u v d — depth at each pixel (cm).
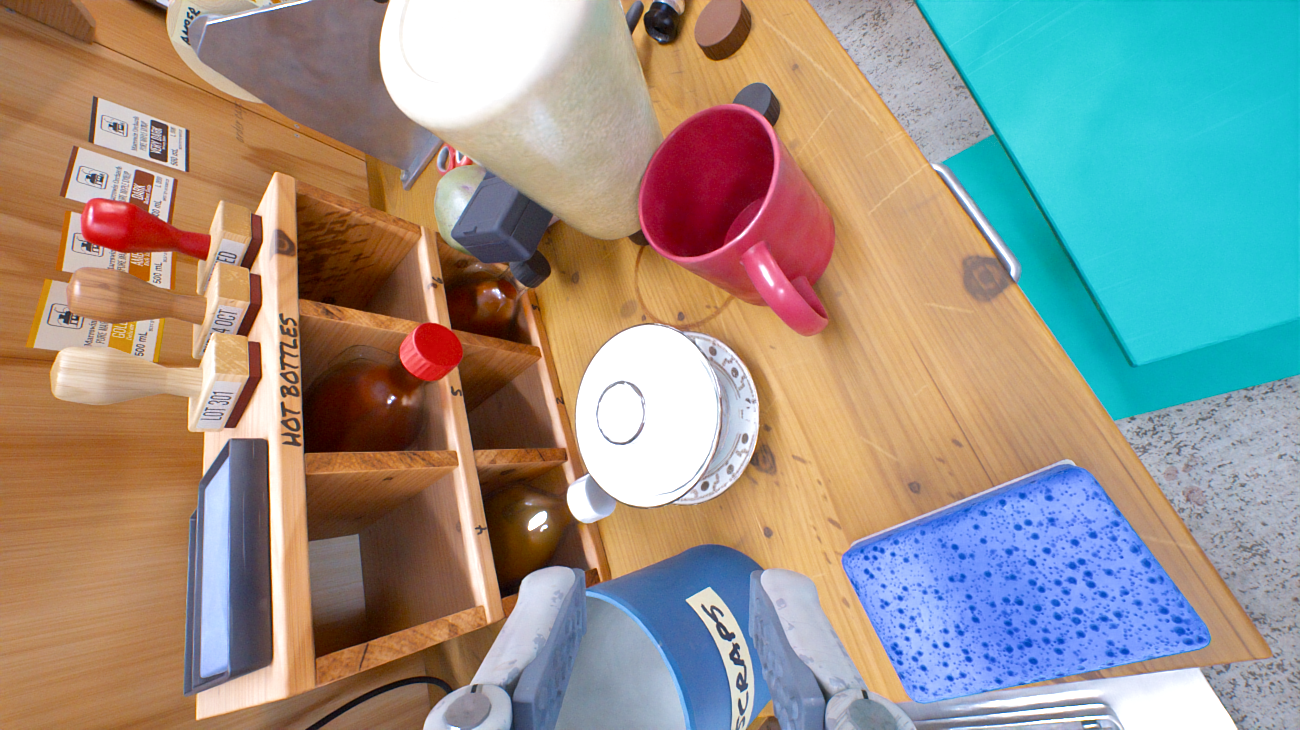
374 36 48.6
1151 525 18.5
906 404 24.6
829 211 27.9
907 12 112.4
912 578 20.1
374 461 25.7
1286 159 25.6
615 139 21.1
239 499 21.1
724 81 34.1
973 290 23.3
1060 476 17.6
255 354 25.7
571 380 40.3
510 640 7.8
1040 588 17.5
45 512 34.5
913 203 25.4
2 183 41.0
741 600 24.3
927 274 24.6
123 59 54.4
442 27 17.7
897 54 112.8
